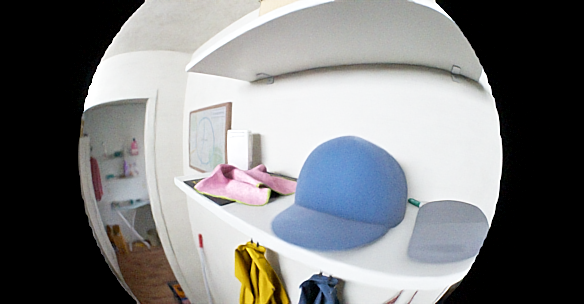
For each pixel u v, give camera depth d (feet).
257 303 1.649
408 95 1.020
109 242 3.682
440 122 0.886
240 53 1.114
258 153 1.928
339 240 0.551
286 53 1.141
